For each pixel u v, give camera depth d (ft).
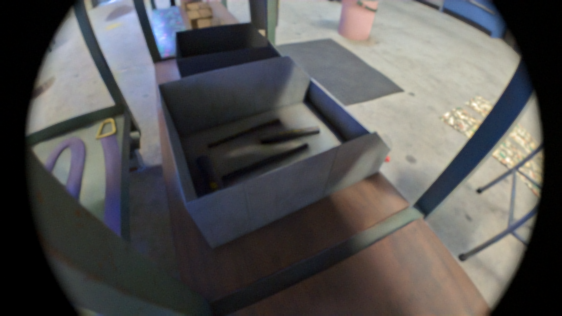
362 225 1.784
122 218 1.618
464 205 2.741
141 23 3.041
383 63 5.362
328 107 2.537
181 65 2.408
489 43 7.606
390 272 1.540
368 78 4.750
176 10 5.642
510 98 1.074
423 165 3.187
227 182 2.008
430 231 1.752
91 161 2.120
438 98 4.435
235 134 2.359
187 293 1.026
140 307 0.621
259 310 1.368
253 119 2.607
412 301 1.404
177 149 1.716
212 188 1.823
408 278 1.509
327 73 4.817
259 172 2.094
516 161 3.262
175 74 3.283
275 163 2.173
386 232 1.814
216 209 1.288
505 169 3.183
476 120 3.977
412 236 1.724
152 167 3.004
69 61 5.345
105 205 1.787
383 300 1.415
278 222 1.781
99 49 2.000
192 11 4.766
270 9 3.719
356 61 5.282
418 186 2.934
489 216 2.626
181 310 0.852
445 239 2.434
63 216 0.376
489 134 1.255
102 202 1.821
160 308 0.696
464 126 3.823
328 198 1.943
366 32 6.214
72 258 0.359
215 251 1.611
